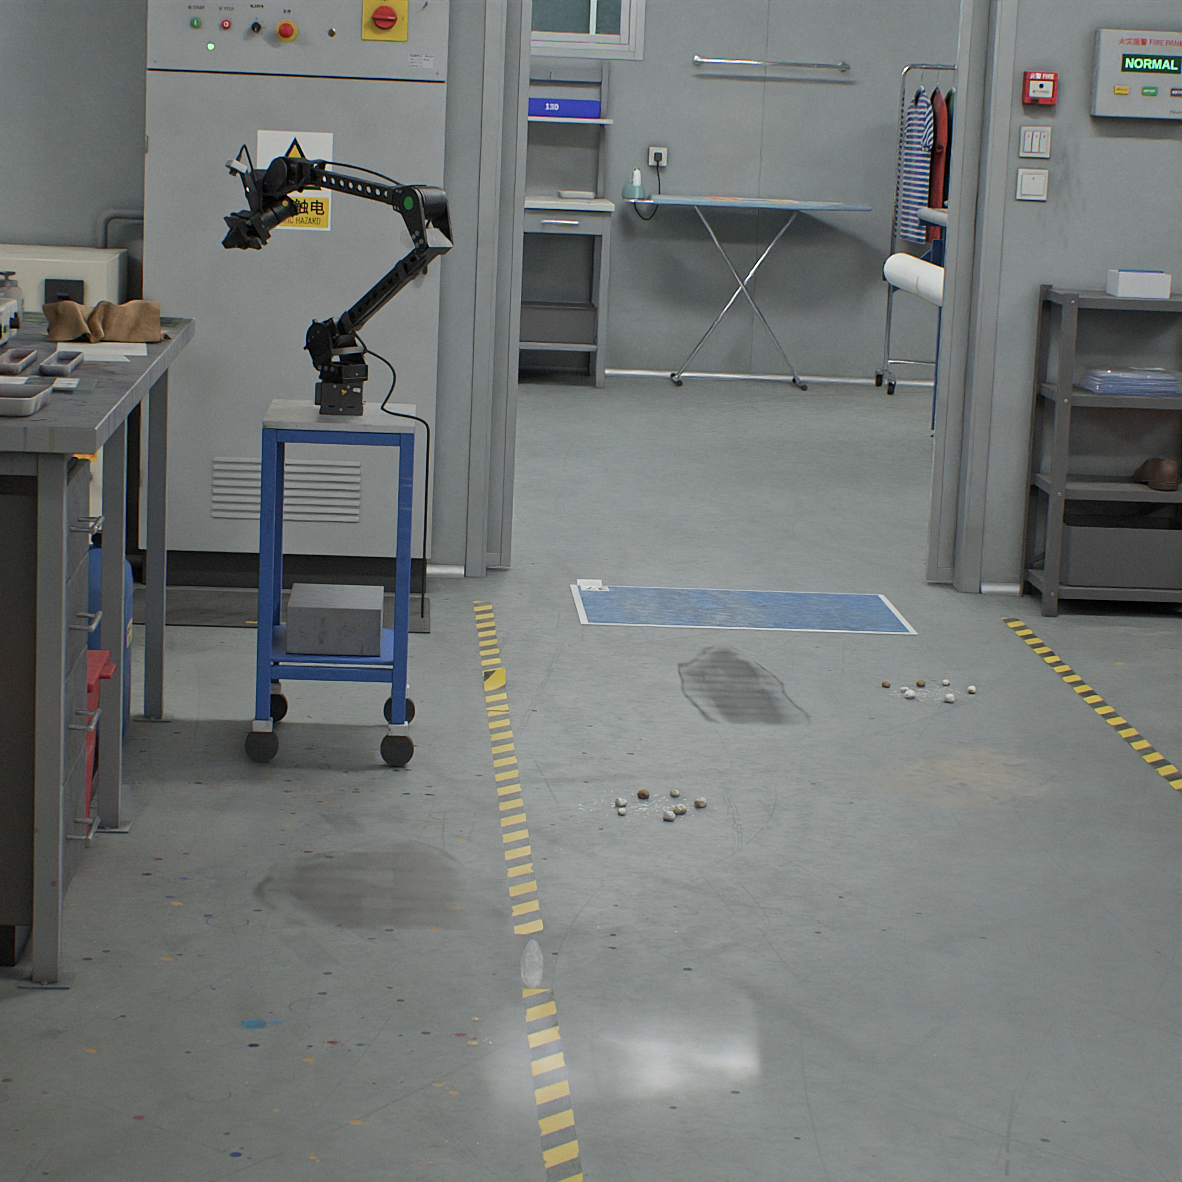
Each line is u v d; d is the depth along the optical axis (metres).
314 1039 4.399
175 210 7.913
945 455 8.617
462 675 7.084
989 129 8.334
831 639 7.746
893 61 14.143
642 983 4.739
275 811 5.725
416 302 7.992
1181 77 8.268
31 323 6.083
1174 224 8.414
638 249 14.228
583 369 14.310
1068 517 8.478
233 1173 3.856
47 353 5.494
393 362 8.016
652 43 14.063
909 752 6.468
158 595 6.420
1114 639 7.920
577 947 4.919
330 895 5.161
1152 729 6.811
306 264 7.957
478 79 8.232
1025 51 8.305
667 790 6.029
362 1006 4.563
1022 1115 4.203
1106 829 5.864
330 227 7.944
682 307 14.288
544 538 9.219
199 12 7.827
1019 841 5.741
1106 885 5.448
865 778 6.208
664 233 14.222
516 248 8.440
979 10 8.401
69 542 4.725
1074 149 8.360
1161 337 8.467
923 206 13.809
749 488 10.550
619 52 14.058
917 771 6.292
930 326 14.373
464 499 8.433
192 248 7.932
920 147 13.796
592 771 6.165
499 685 6.949
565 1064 4.336
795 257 14.278
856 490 10.618
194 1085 4.180
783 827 5.770
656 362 14.327
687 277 14.264
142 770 6.007
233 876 5.257
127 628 6.194
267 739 6.108
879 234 14.282
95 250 8.112
